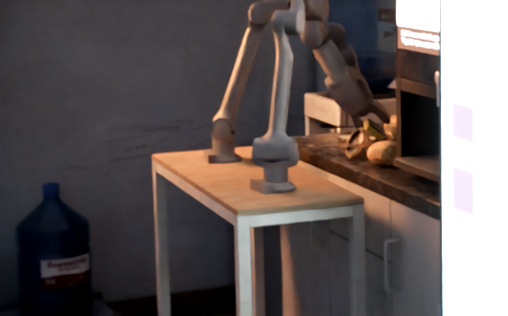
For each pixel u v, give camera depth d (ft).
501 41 8.819
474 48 9.161
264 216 11.029
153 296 17.755
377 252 11.773
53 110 16.925
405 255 11.247
